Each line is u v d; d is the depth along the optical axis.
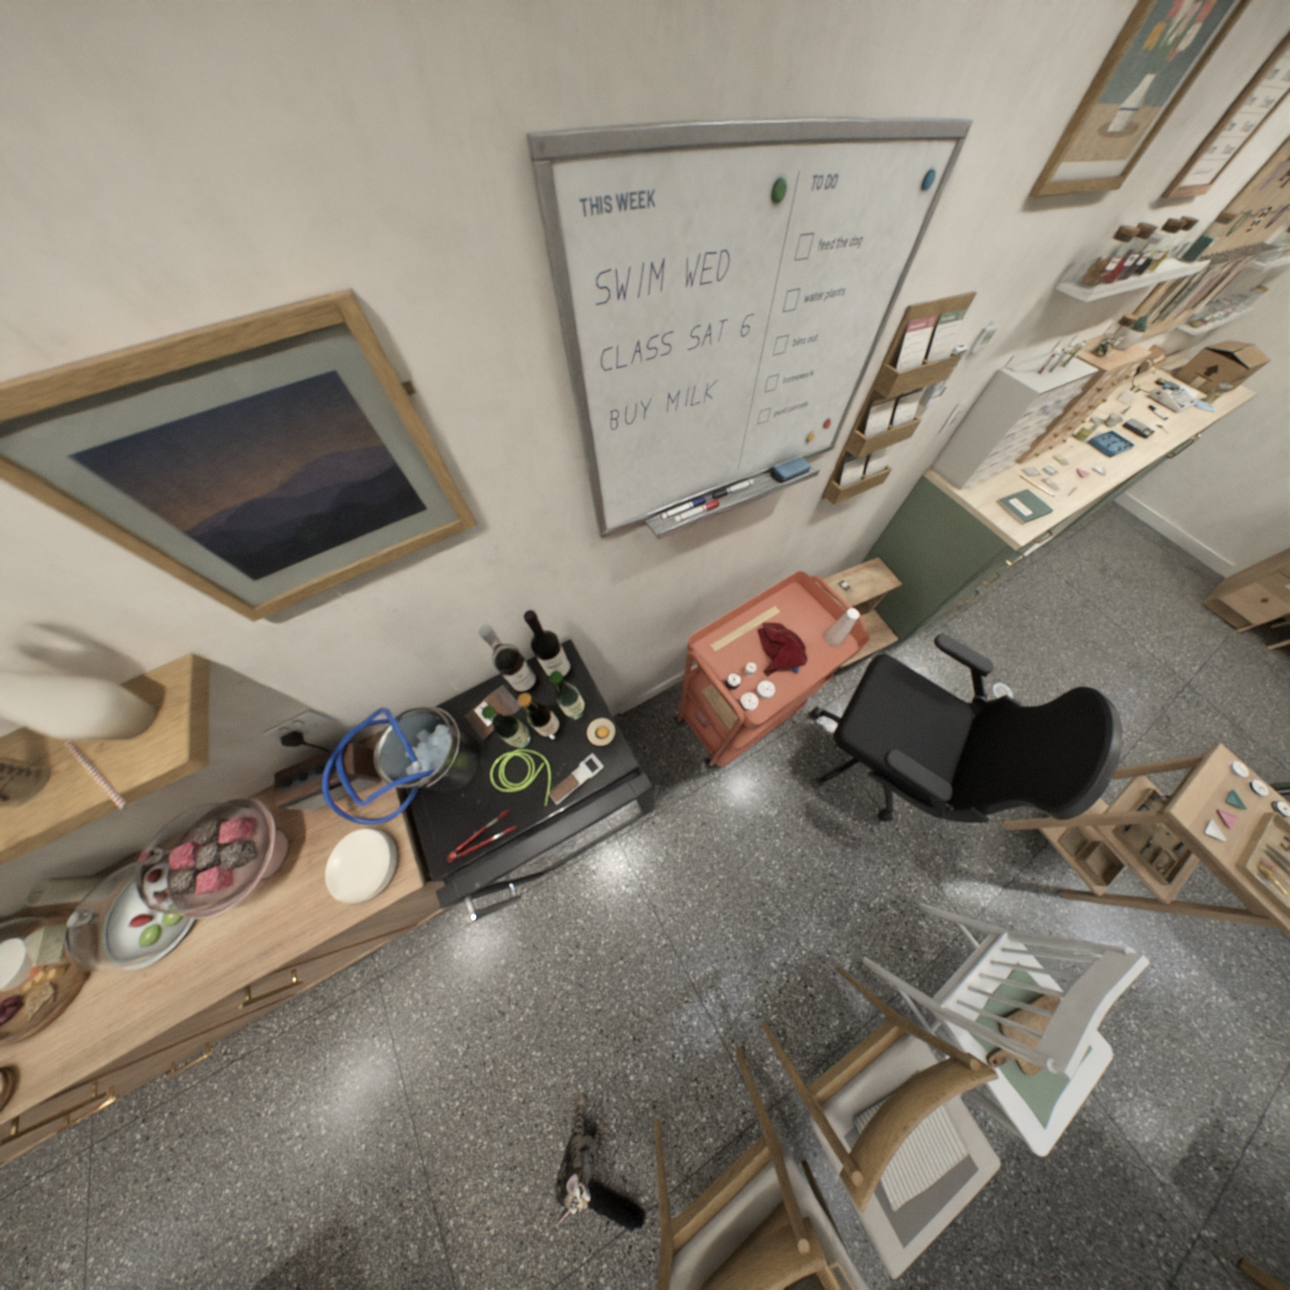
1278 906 0.940
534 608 0.964
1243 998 1.380
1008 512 1.415
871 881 1.609
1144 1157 1.173
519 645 1.055
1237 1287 1.025
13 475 0.314
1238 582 2.239
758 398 0.765
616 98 0.347
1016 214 0.706
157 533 0.417
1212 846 1.019
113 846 0.783
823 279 0.613
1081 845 1.492
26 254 0.249
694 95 0.371
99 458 0.343
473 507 0.650
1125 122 0.638
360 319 0.371
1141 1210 1.112
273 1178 1.130
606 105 0.348
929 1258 1.075
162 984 0.723
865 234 0.581
